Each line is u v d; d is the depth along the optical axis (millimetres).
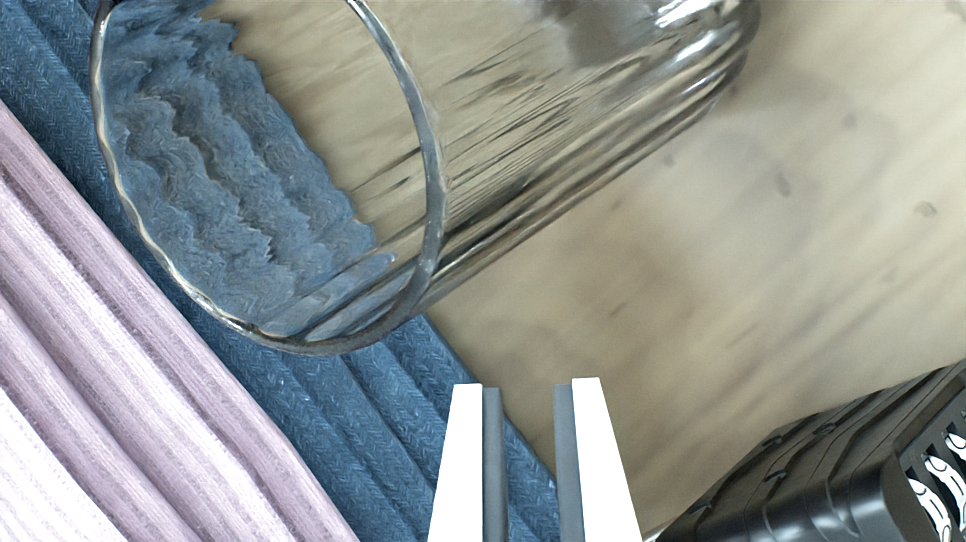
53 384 344
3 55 379
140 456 353
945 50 318
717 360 373
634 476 397
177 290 378
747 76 344
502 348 405
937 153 327
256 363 376
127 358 348
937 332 341
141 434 351
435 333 405
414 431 394
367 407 385
